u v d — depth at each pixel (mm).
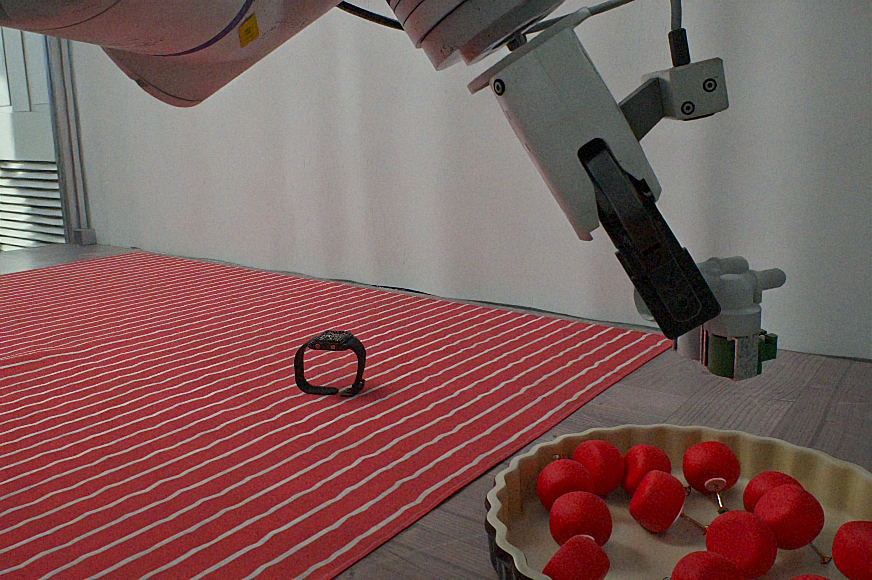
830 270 883
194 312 1139
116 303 1203
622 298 1051
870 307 874
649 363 879
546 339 976
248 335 1011
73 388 814
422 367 871
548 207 1096
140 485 592
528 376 835
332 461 629
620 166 366
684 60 379
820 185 871
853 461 621
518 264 1150
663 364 874
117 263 1555
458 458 631
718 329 408
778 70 877
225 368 875
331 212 1355
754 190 921
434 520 537
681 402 756
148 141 1656
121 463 631
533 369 859
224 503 563
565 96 362
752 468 567
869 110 835
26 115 2457
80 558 492
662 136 978
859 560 399
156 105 1605
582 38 1013
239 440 673
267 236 1463
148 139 1655
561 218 1084
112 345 966
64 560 490
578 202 371
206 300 1217
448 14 368
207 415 730
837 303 887
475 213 1171
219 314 1119
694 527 510
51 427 709
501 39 385
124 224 1774
